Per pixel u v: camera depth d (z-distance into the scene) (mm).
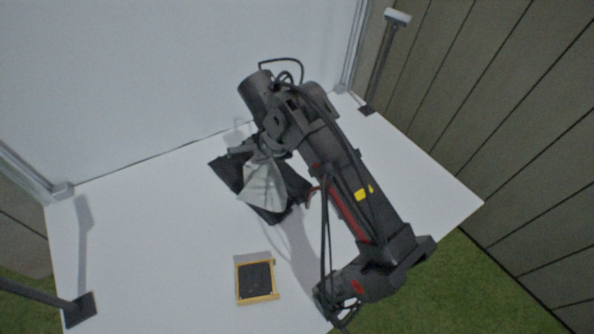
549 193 1222
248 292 649
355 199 302
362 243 332
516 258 1491
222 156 954
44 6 537
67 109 683
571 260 1264
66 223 764
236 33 800
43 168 753
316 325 663
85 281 678
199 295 681
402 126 1769
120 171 886
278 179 665
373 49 1632
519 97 1163
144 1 624
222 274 717
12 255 1171
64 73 630
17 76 585
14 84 592
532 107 1139
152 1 631
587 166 1071
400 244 310
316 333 653
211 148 980
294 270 739
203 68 817
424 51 1429
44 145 714
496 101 1244
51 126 690
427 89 1508
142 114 805
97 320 630
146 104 790
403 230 317
